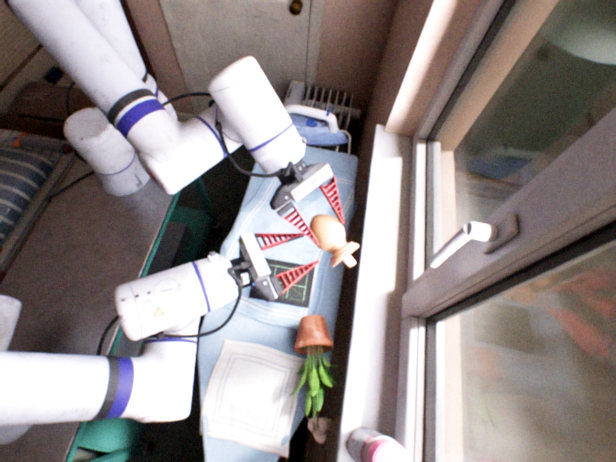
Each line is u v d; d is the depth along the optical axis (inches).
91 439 50.04
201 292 21.97
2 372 16.53
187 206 80.36
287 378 33.68
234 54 69.23
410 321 27.18
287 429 31.53
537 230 13.61
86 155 41.12
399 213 36.66
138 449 51.69
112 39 33.03
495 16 26.26
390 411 27.38
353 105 75.94
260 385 33.19
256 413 31.77
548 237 13.38
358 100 74.43
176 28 65.62
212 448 30.39
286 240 27.48
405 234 35.46
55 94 61.36
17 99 59.91
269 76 72.63
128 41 34.73
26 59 62.44
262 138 22.41
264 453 30.52
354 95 73.41
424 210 34.76
